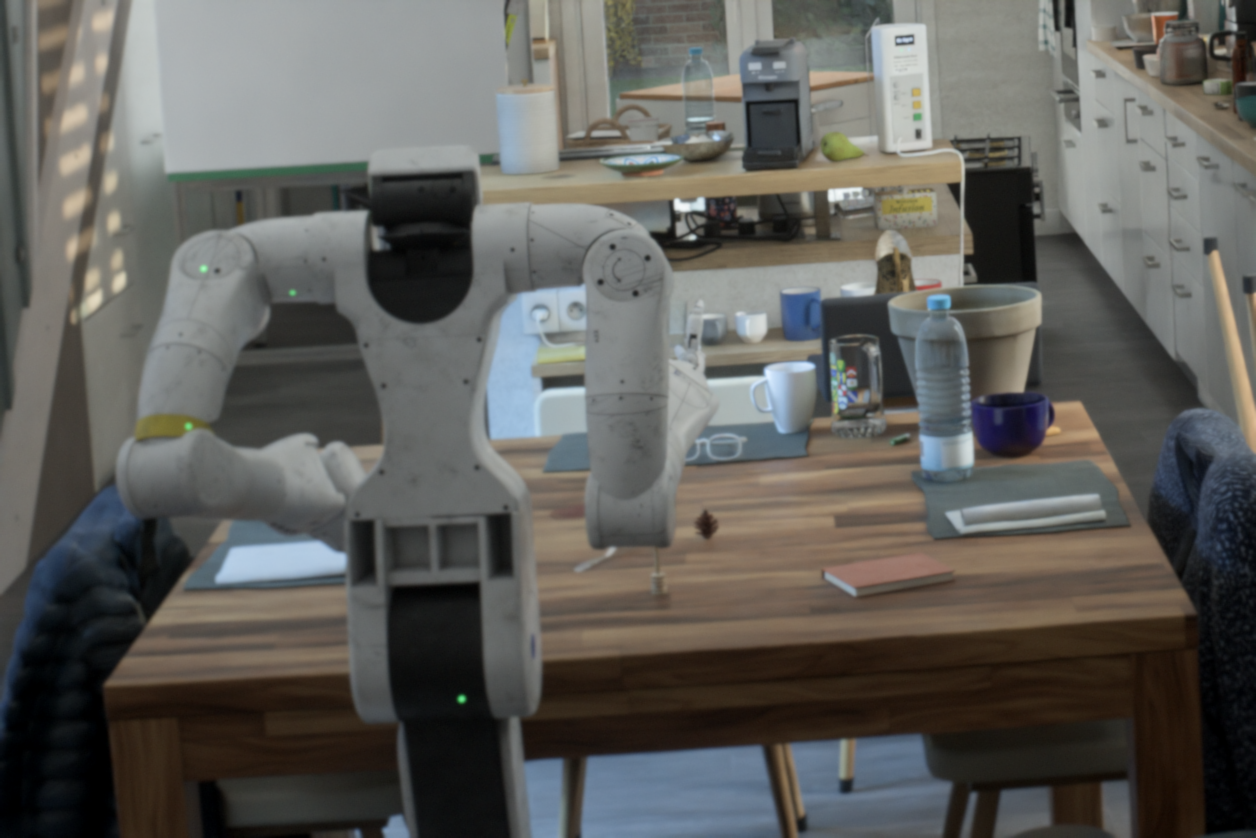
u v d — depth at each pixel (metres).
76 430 7.936
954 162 5.766
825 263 6.019
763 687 3.668
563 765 4.747
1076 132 11.220
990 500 4.348
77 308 8.043
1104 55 9.933
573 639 3.721
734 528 4.261
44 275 7.678
